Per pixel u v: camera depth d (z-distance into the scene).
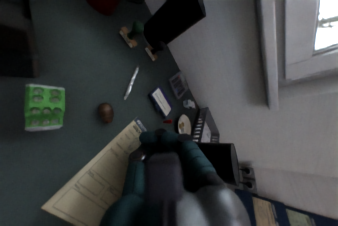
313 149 0.572
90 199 0.181
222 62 0.464
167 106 0.385
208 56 0.470
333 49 0.386
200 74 0.538
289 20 0.371
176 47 0.497
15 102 0.140
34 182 0.141
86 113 0.200
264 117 0.559
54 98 0.134
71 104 0.185
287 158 0.686
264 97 0.493
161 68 0.423
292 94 0.463
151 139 0.204
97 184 0.192
